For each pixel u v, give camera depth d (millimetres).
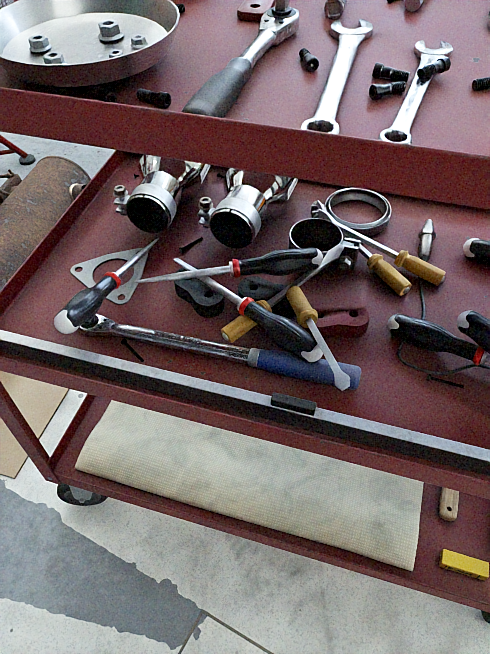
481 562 835
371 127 370
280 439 597
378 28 474
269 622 948
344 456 584
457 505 898
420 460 589
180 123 333
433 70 399
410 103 377
